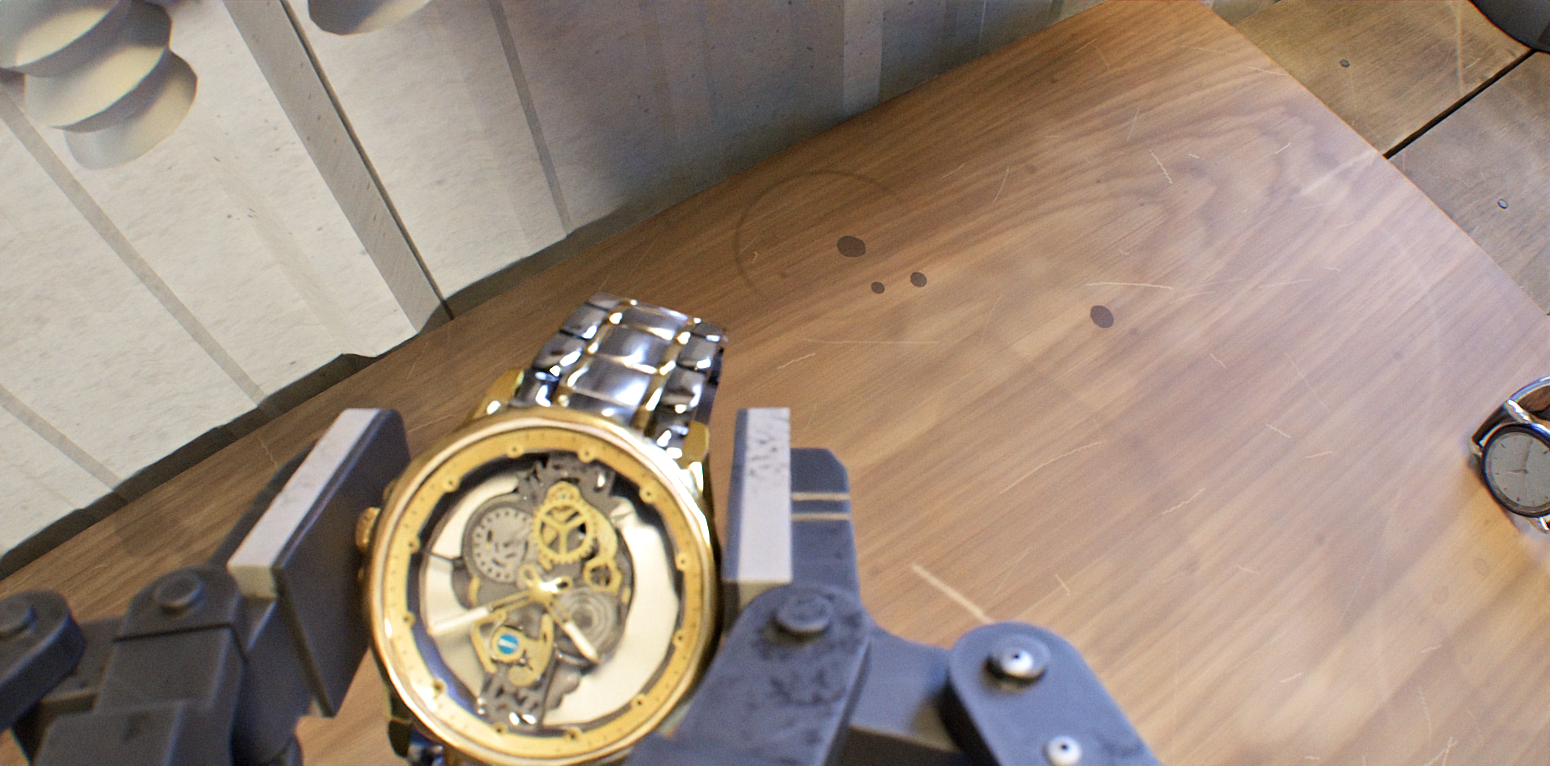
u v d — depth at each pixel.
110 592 0.321
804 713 0.075
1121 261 0.382
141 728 0.063
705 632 0.107
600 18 0.341
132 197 0.278
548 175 0.382
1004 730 0.072
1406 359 0.353
